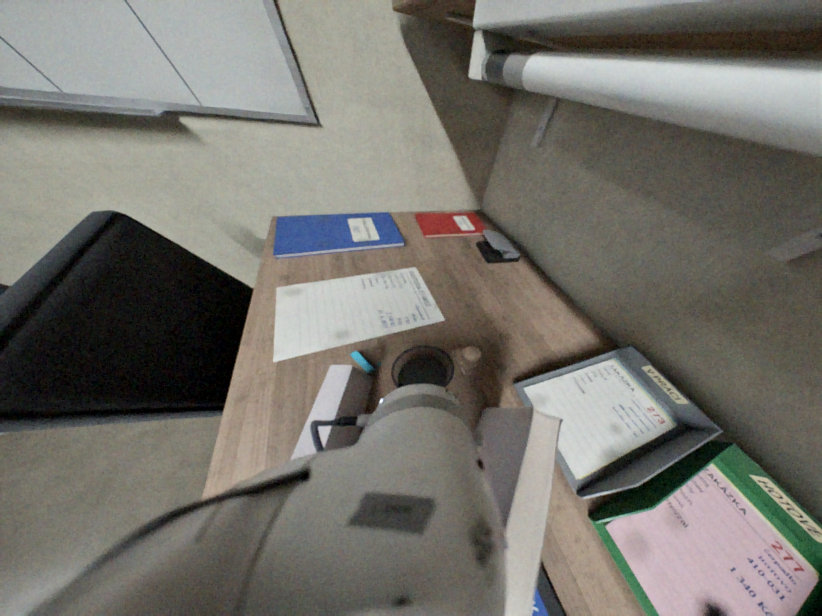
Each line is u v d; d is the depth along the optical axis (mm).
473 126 583
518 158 591
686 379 369
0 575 540
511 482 156
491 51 203
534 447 166
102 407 249
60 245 287
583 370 399
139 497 656
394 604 57
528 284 559
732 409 325
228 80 388
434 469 86
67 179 447
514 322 465
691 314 339
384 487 80
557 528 255
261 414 294
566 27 139
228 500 76
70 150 414
